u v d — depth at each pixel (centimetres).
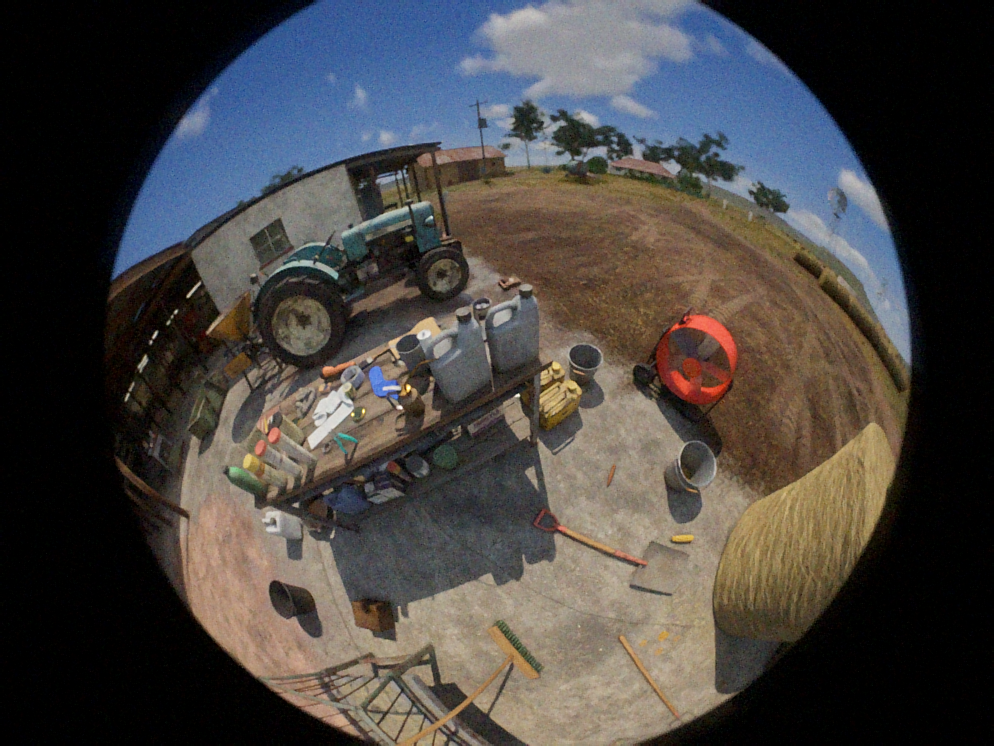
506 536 115.5
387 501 114.4
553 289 295.9
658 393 173.8
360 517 105.4
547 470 143.7
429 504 131.2
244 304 166.6
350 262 235.8
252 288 294.1
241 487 42.4
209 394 162.7
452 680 39.8
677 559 83.3
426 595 86.9
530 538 113.5
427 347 67.9
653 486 123.7
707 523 93.7
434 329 111.0
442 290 285.9
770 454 106.8
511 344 83.4
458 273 283.2
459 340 70.9
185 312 365.3
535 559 103.9
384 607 71.7
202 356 338.2
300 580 72.2
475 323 72.1
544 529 114.9
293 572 74.8
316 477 62.9
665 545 93.7
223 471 35.5
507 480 141.3
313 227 325.0
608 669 38.7
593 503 124.1
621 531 107.9
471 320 71.6
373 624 56.8
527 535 115.0
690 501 109.0
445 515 126.0
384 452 74.3
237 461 133.7
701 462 112.3
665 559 86.4
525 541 112.5
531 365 94.6
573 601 81.5
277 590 47.8
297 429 71.7
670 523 103.0
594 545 102.1
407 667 32.5
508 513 125.9
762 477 97.3
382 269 271.5
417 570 98.8
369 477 111.5
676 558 83.9
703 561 75.8
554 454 151.1
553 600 84.0
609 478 132.0
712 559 73.9
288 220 278.3
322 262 255.6
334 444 73.4
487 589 91.7
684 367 142.2
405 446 93.8
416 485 122.5
